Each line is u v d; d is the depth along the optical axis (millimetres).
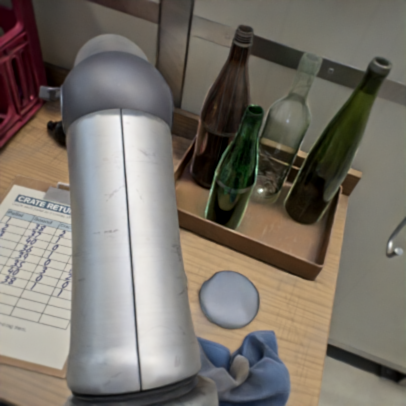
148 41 769
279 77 735
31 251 653
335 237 776
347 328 1276
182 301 265
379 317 1176
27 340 567
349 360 1464
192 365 249
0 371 541
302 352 623
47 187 738
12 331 571
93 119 282
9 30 783
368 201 876
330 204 819
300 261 675
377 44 640
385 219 897
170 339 244
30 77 795
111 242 255
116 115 282
